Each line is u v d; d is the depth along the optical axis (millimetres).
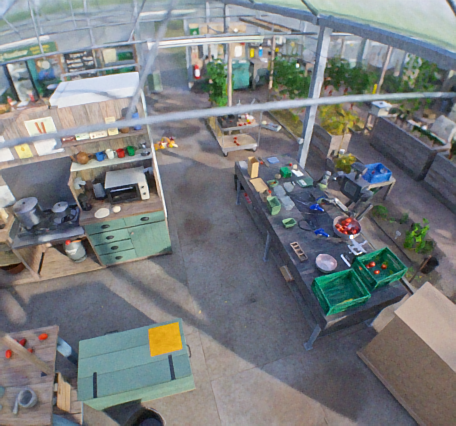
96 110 2762
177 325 2415
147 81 8304
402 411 2258
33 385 1704
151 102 7976
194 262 3624
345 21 2659
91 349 2230
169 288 3330
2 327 2859
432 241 3862
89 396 1947
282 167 3807
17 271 3280
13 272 3257
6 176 2893
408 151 5040
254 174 3710
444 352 1770
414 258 3613
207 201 4567
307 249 2792
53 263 3540
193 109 7530
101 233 3111
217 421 2284
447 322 1944
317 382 2523
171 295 3258
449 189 4330
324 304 2244
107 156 2999
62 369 2373
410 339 1994
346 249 2634
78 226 3097
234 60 8303
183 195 4685
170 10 860
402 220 4095
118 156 3032
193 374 2596
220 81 5662
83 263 3552
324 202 3247
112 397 2046
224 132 6328
